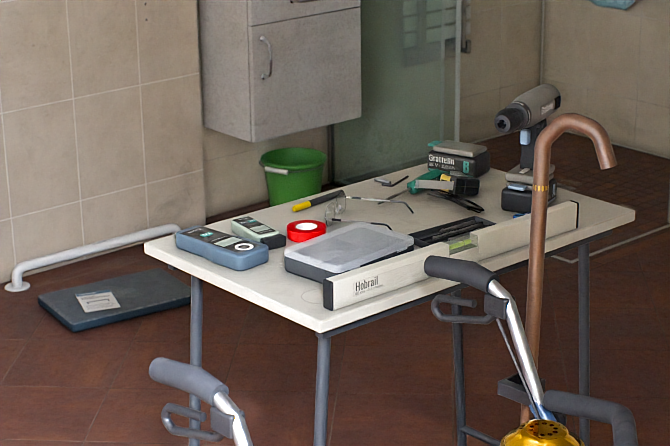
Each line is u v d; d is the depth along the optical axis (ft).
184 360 13.320
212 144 16.864
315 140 17.902
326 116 16.654
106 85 15.439
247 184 17.359
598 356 13.281
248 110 15.996
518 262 8.760
